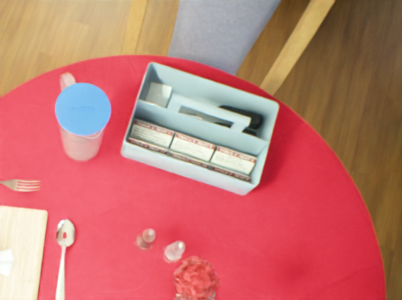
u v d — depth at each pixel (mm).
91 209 1227
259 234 1243
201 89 1264
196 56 1496
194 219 1239
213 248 1229
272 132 1297
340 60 2205
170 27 2181
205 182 1248
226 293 1210
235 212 1250
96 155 1254
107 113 1072
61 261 1186
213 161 1263
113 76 1297
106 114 1071
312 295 1223
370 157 2127
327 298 1224
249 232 1242
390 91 2192
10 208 1205
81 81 1288
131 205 1236
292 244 1244
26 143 1248
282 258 1235
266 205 1258
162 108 1190
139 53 2148
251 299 1211
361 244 1255
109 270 1202
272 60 2183
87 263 1202
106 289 1193
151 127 1229
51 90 1278
